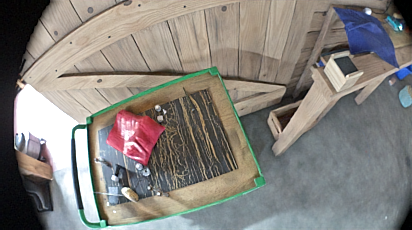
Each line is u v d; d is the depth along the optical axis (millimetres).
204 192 487
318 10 707
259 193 1215
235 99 1165
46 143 1429
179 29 582
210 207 1194
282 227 1106
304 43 924
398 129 1299
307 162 1275
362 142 1294
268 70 997
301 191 1197
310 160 1279
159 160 524
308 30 831
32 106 1678
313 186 1202
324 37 855
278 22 689
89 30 403
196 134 550
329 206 1127
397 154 1202
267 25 692
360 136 1316
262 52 843
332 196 1155
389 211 1001
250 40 746
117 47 535
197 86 616
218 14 578
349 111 1413
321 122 1389
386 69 536
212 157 521
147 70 694
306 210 1138
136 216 460
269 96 1238
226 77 925
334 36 929
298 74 1224
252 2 566
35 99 1723
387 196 1066
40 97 1719
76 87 561
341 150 1287
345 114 1404
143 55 620
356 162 1234
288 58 951
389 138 1276
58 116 1555
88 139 556
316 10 705
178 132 555
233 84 973
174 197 483
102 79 601
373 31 590
